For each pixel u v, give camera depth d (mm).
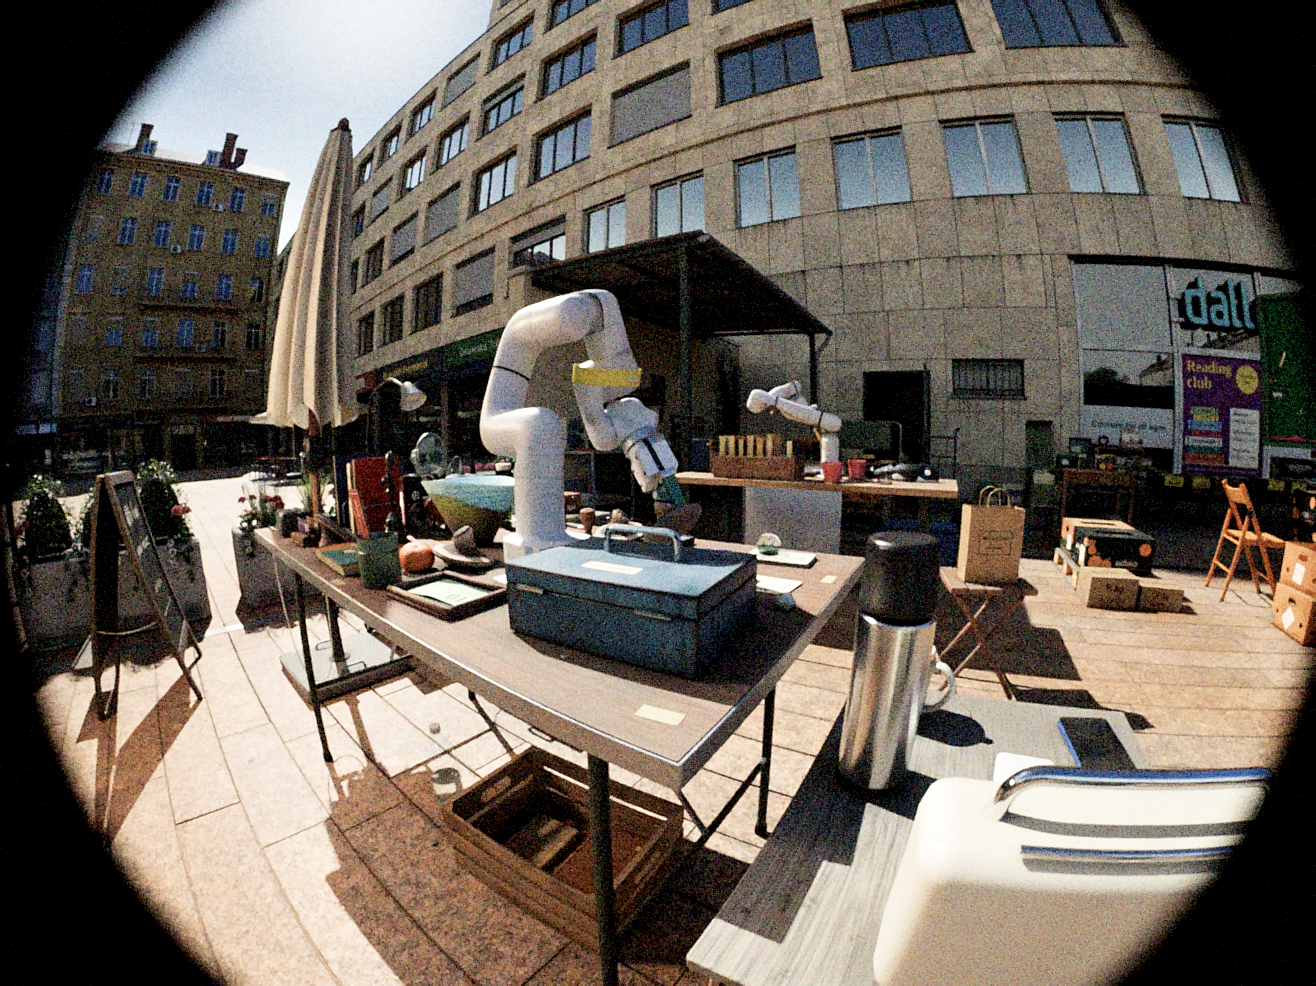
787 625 574
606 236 10495
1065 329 5750
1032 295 5966
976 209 6212
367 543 672
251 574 2274
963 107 5918
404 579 744
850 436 5322
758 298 4937
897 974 177
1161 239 4560
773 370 8567
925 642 375
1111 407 5646
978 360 6693
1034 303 5969
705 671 460
